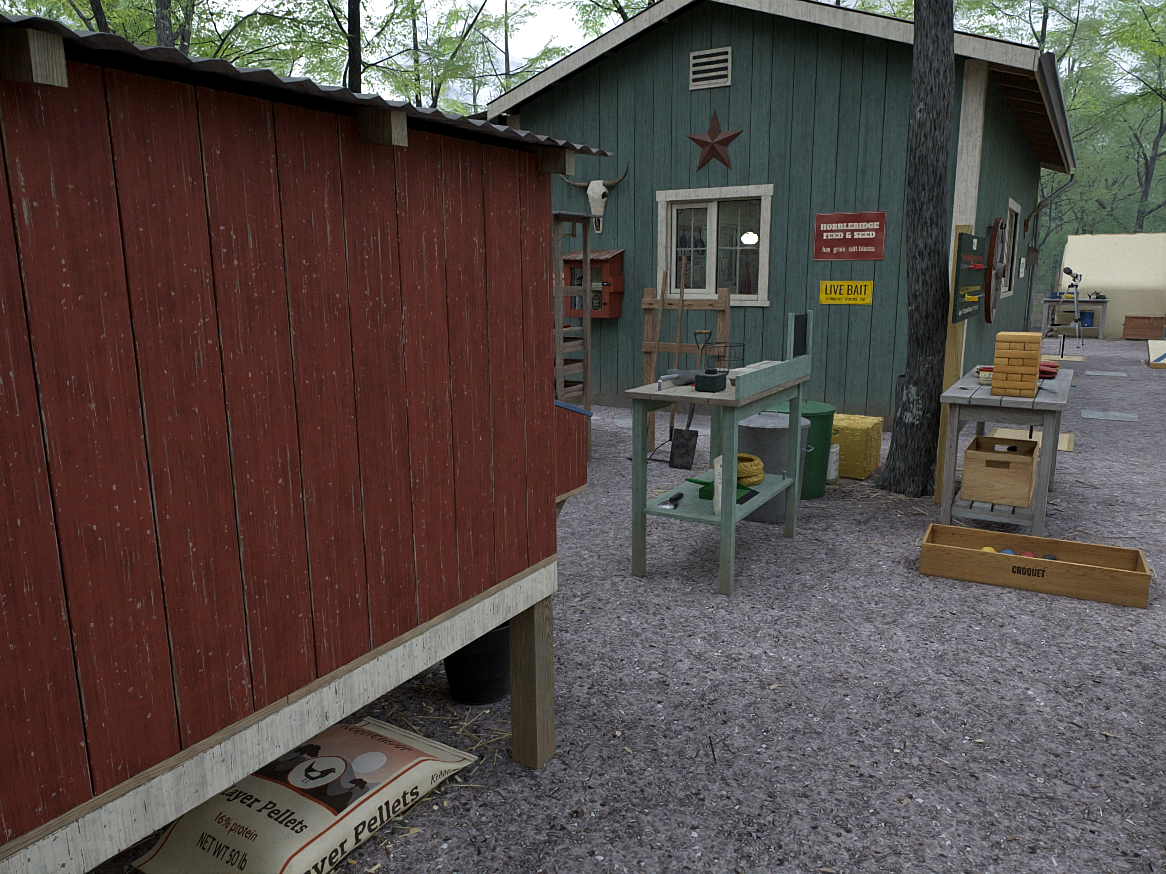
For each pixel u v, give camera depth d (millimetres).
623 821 2110
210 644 1364
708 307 5878
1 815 1114
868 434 5434
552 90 8230
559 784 2263
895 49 6579
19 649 1113
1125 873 1919
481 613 1997
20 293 1072
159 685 1293
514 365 2014
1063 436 6856
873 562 3958
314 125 1441
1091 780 2268
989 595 3546
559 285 5503
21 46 992
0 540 1080
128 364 1202
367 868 1949
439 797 2211
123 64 1337
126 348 1198
